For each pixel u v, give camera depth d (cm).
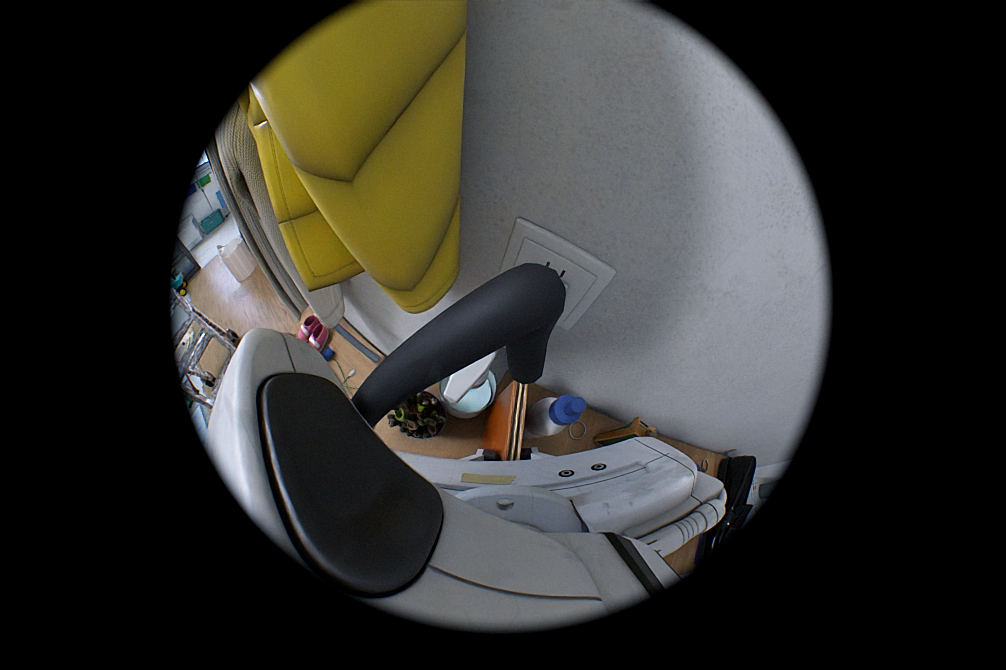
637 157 9.0
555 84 7.8
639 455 7.9
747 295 8.9
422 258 11.4
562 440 25.5
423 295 14.3
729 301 10.4
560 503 5.0
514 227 16.1
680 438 27.6
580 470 8.2
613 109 7.6
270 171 6.2
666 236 11.2
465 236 19.7
